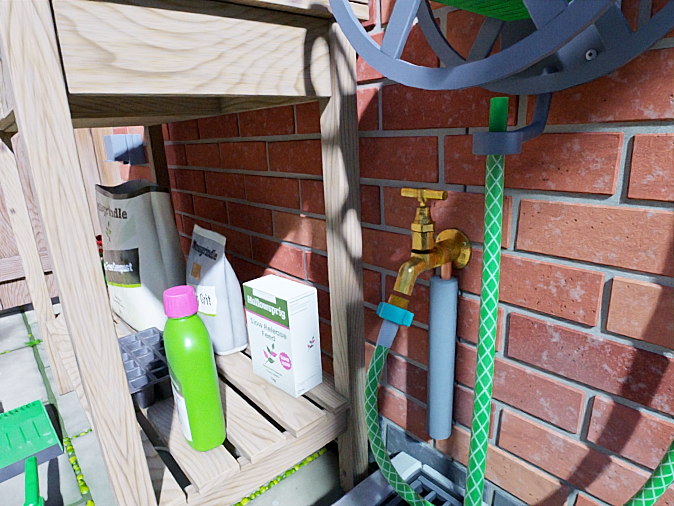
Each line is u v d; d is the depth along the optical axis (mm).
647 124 394
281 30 527
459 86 330
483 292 412
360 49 398
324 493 828
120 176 1834
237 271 1144
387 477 529
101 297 438
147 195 934
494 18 434
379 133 655
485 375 407
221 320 876
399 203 650
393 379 758
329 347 888
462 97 530
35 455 945
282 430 1014
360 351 731
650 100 385
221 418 635
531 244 507
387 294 716
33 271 1087
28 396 1190
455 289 581
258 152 926
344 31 408
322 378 808
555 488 553
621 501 489
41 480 881
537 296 515
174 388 624
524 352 545
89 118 720
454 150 557
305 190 826
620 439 474
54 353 1155
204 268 884
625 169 417
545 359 525
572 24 261
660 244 406
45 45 366
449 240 578
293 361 731
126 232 946
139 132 1513
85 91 401
